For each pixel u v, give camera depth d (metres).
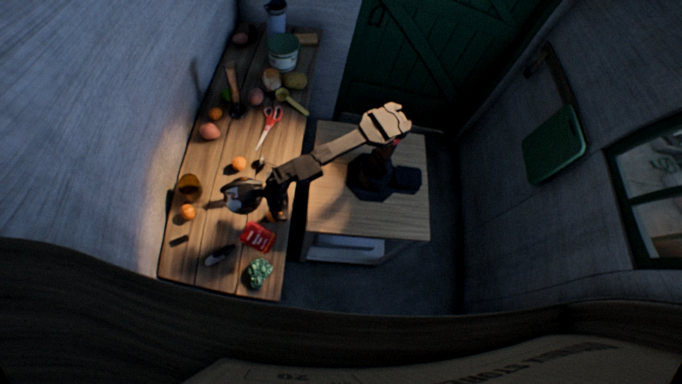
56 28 0.342
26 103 0.319
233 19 1.299
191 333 0.192
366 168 1.155
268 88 1.183
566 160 1.018
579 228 0.952
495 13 1.236
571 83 1.033
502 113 1.685
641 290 0.652
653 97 0.686
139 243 0.776
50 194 0.373
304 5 1.305
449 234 2.024
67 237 0.420
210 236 0.982
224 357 0.190
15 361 0.156
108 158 0.565
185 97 0.997
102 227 0.558
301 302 1.722
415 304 1.812
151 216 0.859
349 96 2.057
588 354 0.124
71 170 0.422
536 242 1.247
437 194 2.124
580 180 0.982
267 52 1.318
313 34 1.365
